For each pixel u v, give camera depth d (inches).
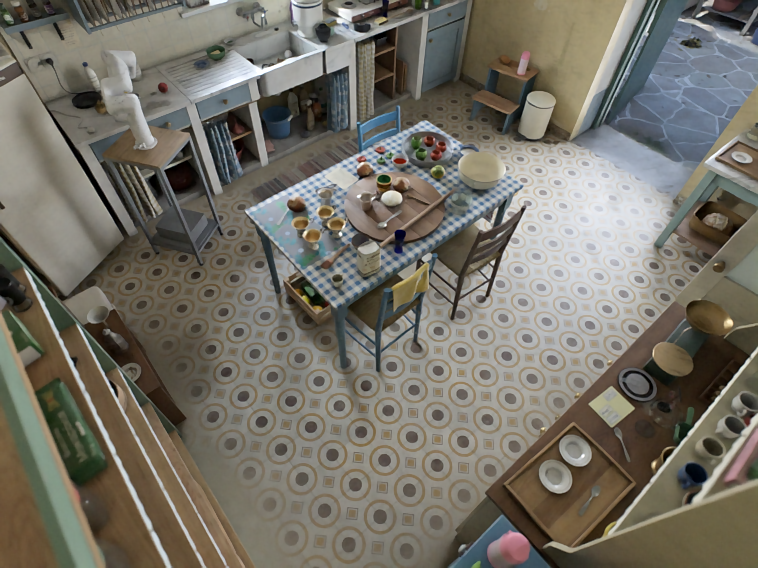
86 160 115.50
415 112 177.94
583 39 144.67
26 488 27.60
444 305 123.48
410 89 181.39
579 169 157.96
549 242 137.37
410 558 87.74
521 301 124.35
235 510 92.73
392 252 95.20
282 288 126.65
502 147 165.03
